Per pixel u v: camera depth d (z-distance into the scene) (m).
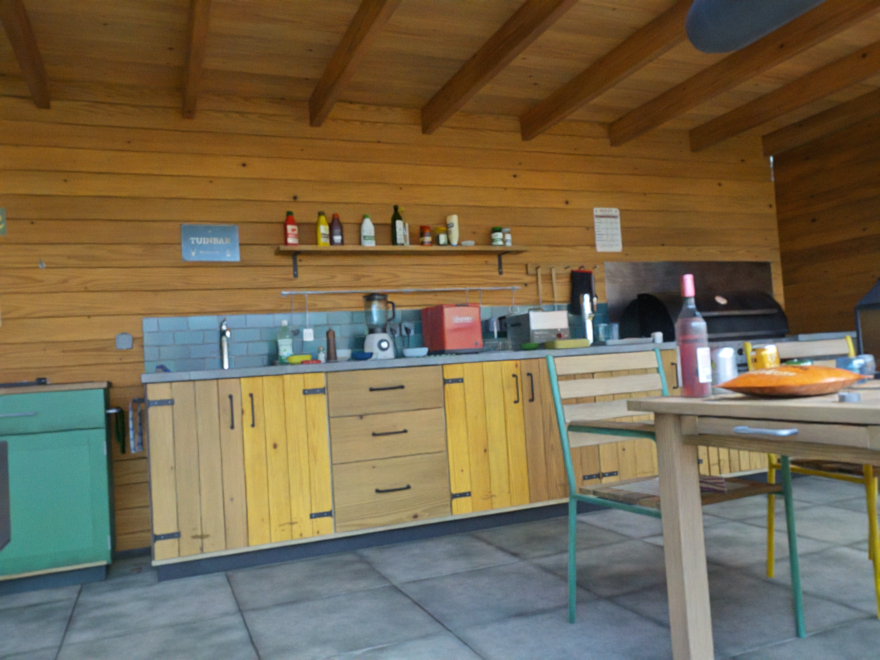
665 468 1.751
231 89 3.912
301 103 4.113
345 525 3.378
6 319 3.489
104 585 3.144
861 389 1.634
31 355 3.518
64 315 3.584
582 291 4.664
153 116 3.806
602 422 2.129
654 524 3.598
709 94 4.034
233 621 2.565
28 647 2.438
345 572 3.098
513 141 4.620
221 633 2.451
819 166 5.073
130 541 3.627
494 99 4.318
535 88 4.186
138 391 3.688
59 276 3.588
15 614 2.813
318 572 3.126
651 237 4.982
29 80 3.269
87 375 3.605
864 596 2.399
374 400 3.472
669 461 1.736
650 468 4.050
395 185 4.295
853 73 3.963
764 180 5.415
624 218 4.907
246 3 3.028
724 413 1.501
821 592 2.465
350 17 3.205
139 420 3.217
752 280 5.295
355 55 3.232
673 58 3.887
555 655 2.086
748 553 2.988
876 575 2.197
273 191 4.018
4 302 3.490
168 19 3.118
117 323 3.673
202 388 3.181
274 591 2.891
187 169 3.853
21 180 3.554
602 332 4.763
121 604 2.852
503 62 3.413
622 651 2.084
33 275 3.545
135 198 3.745
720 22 0.245
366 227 4.117
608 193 4.871
